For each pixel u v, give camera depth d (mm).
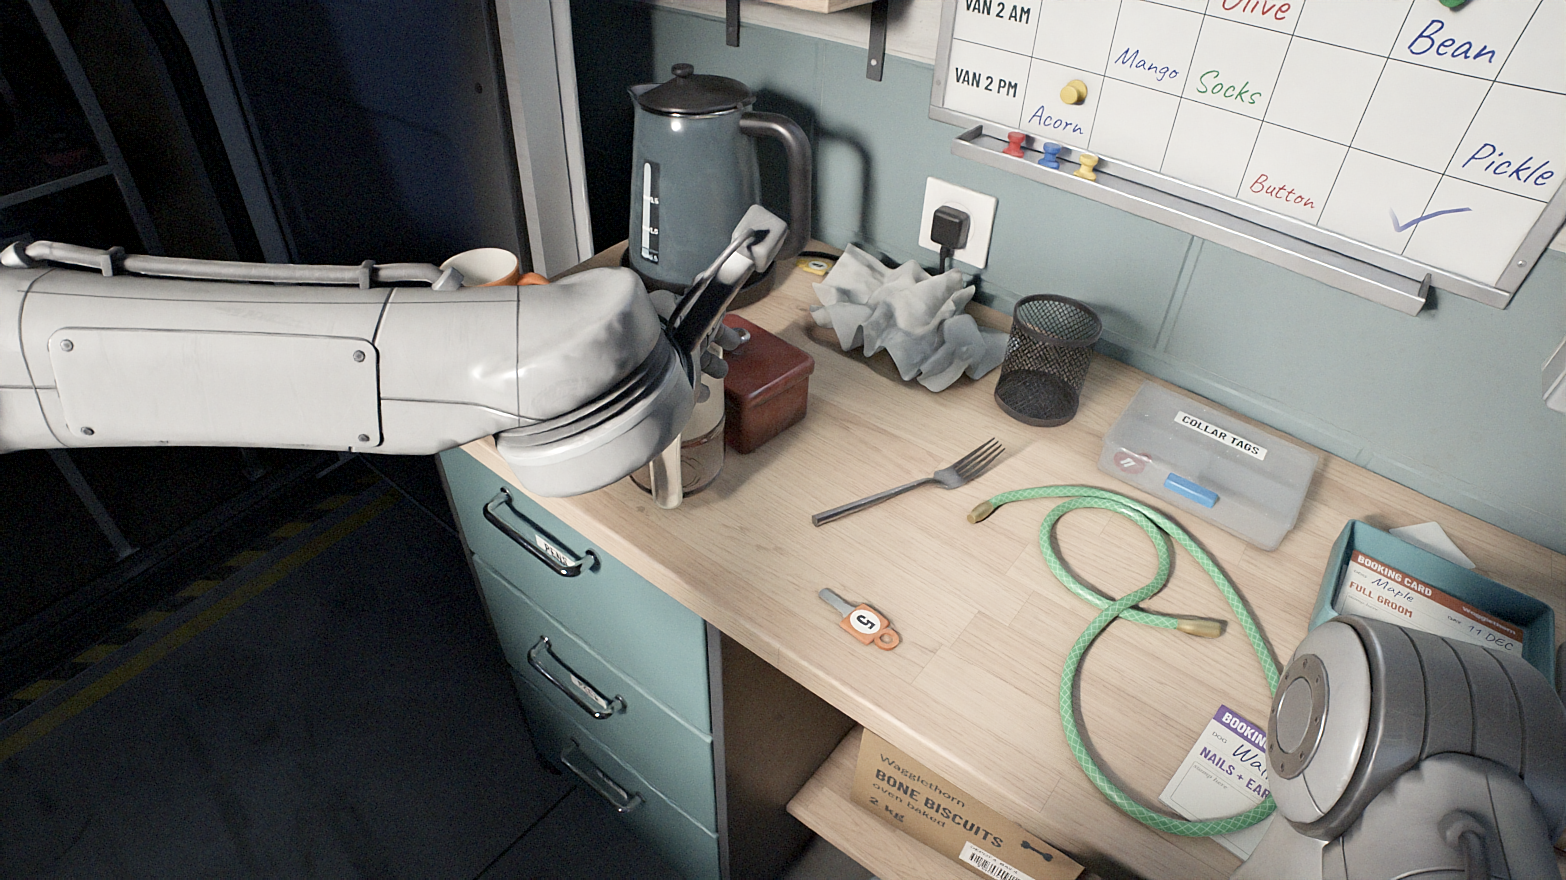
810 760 1117
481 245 1127
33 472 1970
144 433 270
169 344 258
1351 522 650
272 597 1703
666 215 859
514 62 889
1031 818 510
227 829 1319
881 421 787
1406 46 564
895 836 1091
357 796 1383
